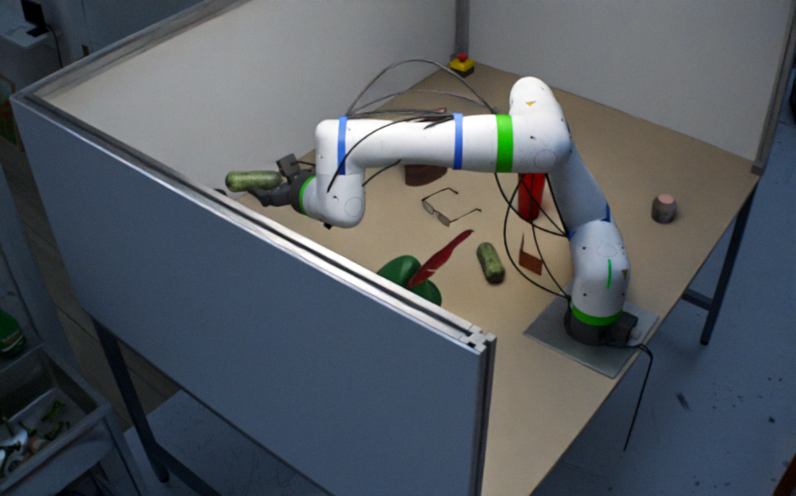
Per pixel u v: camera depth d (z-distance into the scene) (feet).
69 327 11.023
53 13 11.500
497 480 5.659
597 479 8.861
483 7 10.057
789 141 14.216
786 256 11.689
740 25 7.937
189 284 5.276
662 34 8.629
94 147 5.168
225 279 4.885
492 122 5.525
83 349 10.686
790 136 14.353
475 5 10.120
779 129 14.549
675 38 8.547
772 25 7.689
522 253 7.343
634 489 8.716
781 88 7.864
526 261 7.363
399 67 9.747
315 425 5.170
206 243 4.800
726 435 9.199
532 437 5.944
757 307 10.870
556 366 6.483
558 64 9.794
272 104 8.252
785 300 10.946
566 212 6.598
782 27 7.623
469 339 3.728
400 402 4.317
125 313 6.436
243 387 5.607
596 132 9.191
